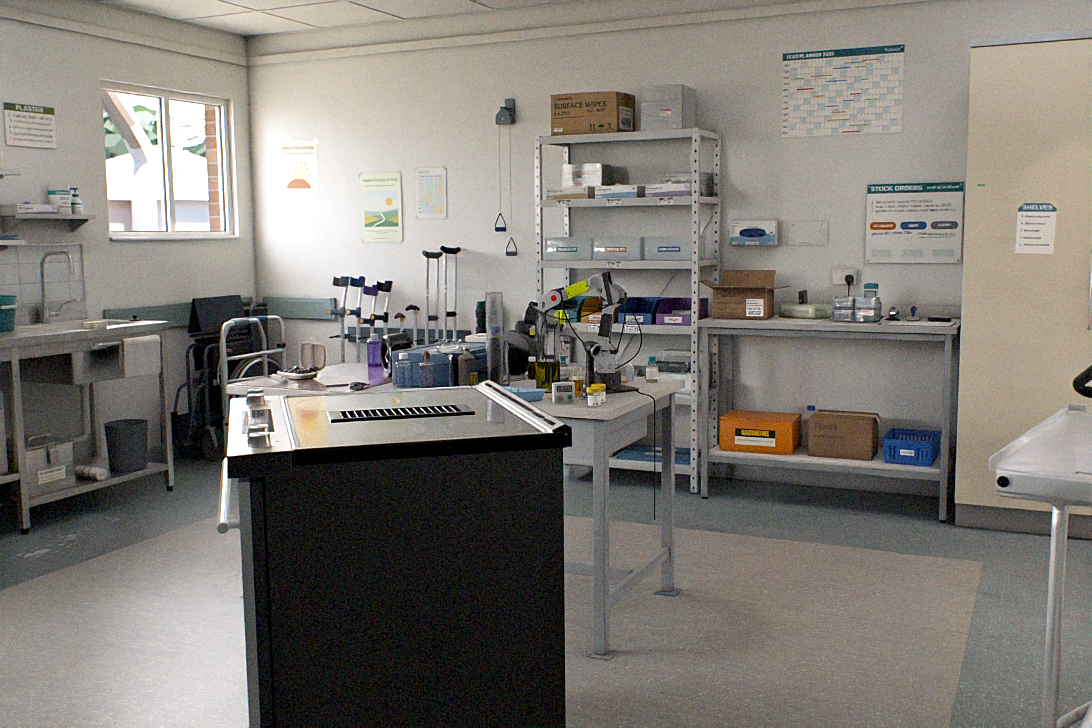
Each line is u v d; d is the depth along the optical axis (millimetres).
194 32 6465
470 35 6191
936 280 5264
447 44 6232
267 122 6876
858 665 3308
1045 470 1898
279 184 6891
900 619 3693
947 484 4895
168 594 4030
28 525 4864
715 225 5656
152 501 5444
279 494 2127
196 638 3588
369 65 6503
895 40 5219
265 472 2113
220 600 3958
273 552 2136
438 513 2221
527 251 6193
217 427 6664
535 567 2293
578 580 4142
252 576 2131
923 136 5214
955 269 5221
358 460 2162
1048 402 4563
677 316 5440
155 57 6195
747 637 3545
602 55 5865
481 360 3881
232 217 6889
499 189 6136
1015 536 4668
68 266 5708
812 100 5416
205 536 4801
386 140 6512
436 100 6334
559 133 5643
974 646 3448
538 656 2318
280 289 6983
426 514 2214
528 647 2310
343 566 2179
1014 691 3111
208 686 3205
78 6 5695
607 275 3639
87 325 5151
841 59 5334
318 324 6885
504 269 6270
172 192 6411
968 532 4737
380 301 6663
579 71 5932
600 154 5935
